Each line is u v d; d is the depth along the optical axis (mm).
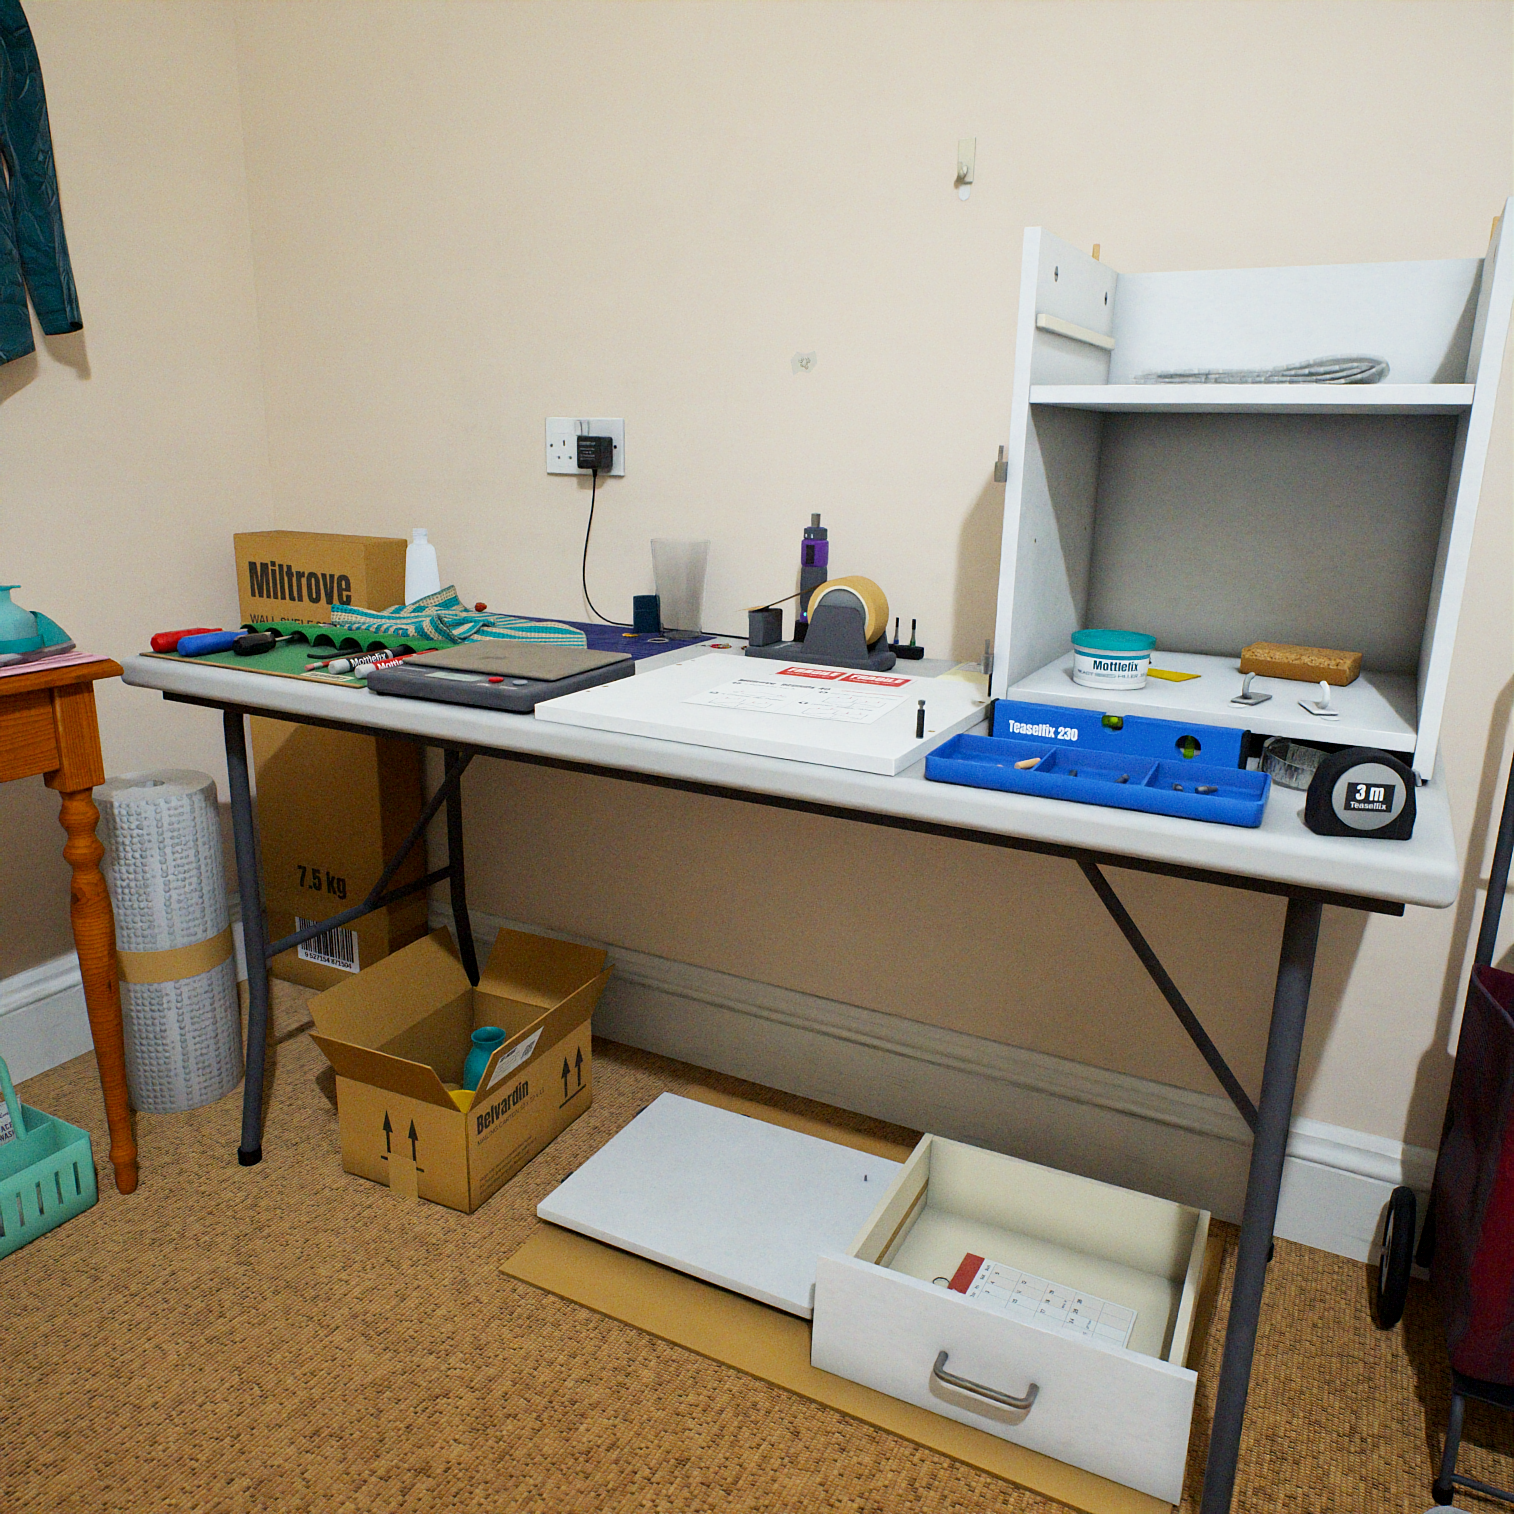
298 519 2175
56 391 1818
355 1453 1220
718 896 1917
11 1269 1475
